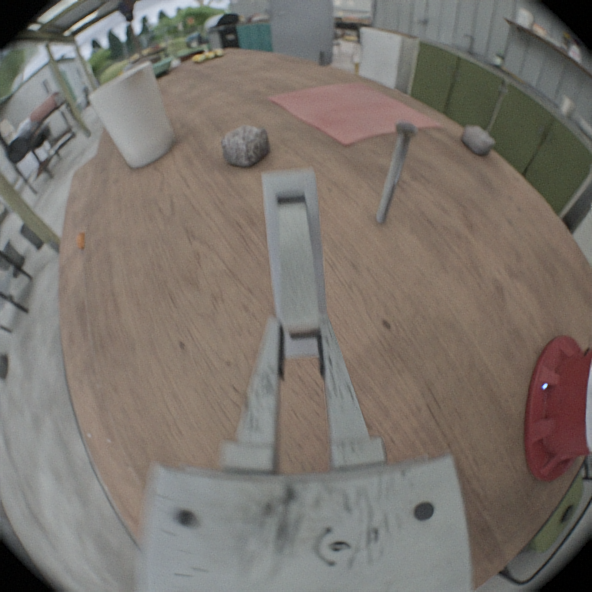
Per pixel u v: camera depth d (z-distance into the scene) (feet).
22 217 2.895
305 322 0.375
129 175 1.261
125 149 1.120
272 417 0.301
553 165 2.680
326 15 6.085
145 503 1.224
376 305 0.810
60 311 1.991
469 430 0.602
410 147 1.204
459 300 0.797
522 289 0.795
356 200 1.012
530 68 2.075
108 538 1.762
